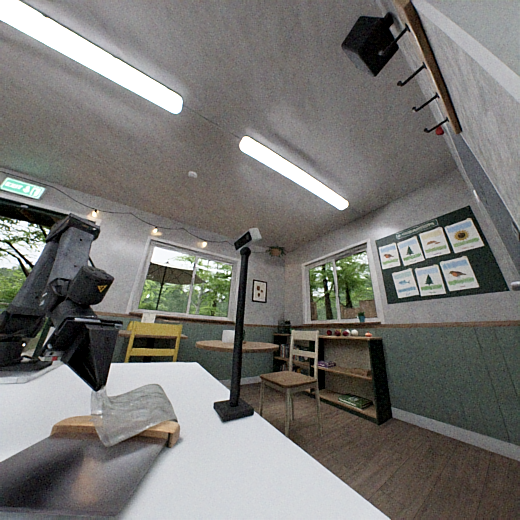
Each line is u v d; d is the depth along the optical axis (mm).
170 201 2422
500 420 1130
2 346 385
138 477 150
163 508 133
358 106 1267
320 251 3134
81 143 1594
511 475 919
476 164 671
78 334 277
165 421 236
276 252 3265
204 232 3107
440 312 1579
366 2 810
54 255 459
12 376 347
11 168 1862
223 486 158
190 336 2501
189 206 2523
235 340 355
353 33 760
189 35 951
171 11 864
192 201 2418
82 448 178
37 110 1311
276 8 849
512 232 610
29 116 1351
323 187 2028
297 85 1171
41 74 1099
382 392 1687
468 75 305
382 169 1788
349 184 2019
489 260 1372
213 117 1393
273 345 1378
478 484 875
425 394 1515
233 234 3266
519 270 833
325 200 2306
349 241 2665
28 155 1705
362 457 1124
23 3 810
